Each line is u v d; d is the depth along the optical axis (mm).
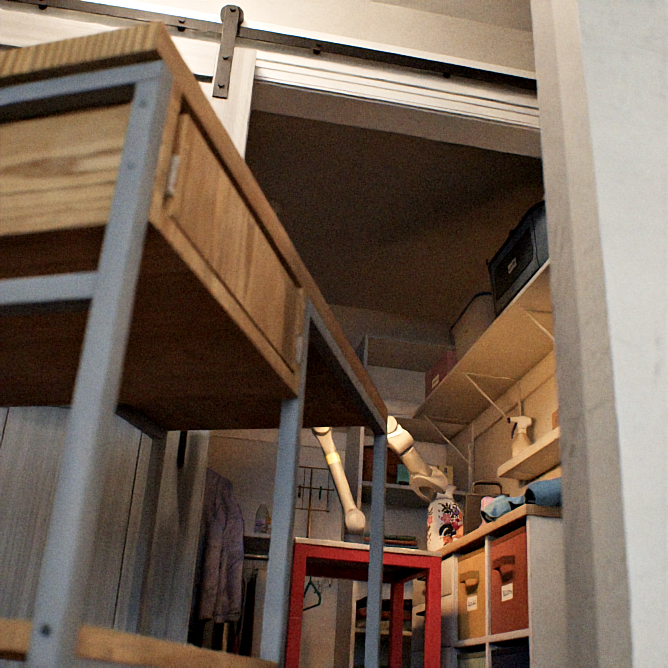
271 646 932
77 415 588
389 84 2385
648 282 797
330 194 3516
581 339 825
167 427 1720
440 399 3648
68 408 1810
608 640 690
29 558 1674
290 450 1027
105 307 621
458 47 2514
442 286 4206
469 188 3407
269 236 986
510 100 2439
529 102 2449
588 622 730
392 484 3770
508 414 3499
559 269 901
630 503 700
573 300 855
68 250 735
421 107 2382
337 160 3293
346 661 3476
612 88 894
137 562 1615
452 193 3449
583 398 803
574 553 777
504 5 2504
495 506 2351
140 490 1770
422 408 3771
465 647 2484
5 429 1770
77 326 890
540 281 2610
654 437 730
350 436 4075
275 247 1009
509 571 2182
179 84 751
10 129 772
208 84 2232
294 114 2441
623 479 708
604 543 722
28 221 714
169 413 1633
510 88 2458
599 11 941
